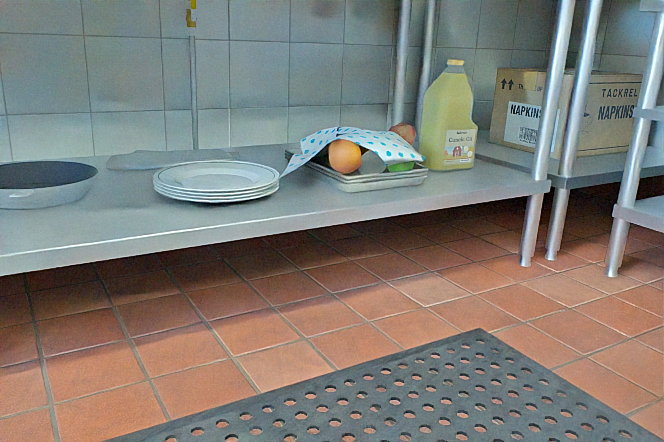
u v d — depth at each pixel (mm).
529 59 2393
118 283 1388
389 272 1522
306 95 1905
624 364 1136
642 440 909
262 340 1163
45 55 1483
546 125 1476
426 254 1661
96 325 1191
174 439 874
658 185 2133
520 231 1895
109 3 1524
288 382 1029
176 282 1410
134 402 954
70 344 1118
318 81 1913
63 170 1285
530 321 1295
